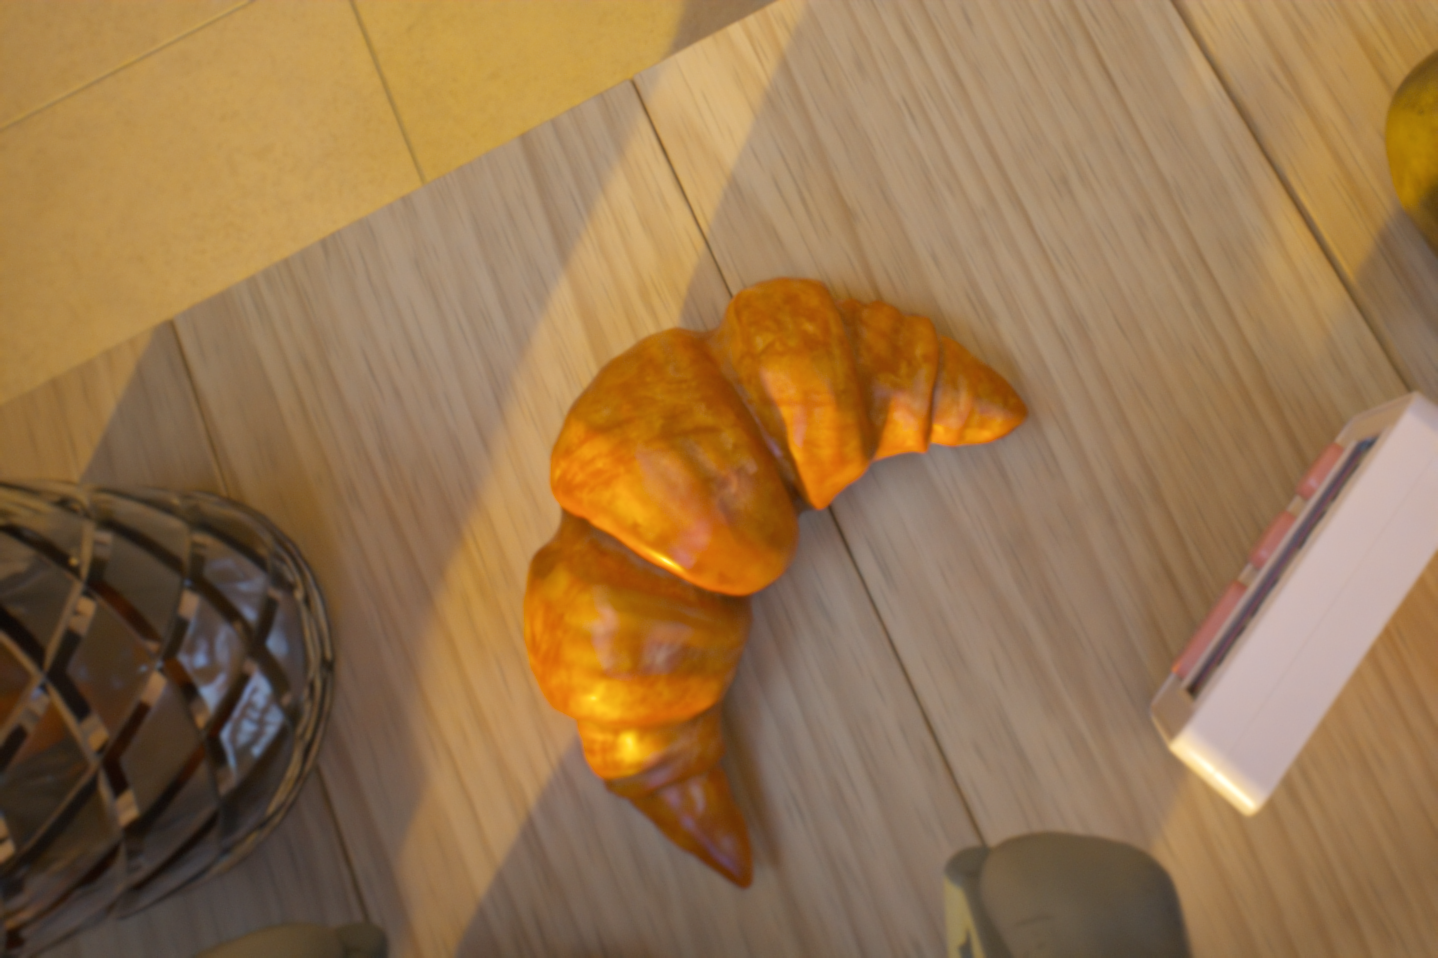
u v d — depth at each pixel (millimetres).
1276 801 359
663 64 432
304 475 408
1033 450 389
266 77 1386
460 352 413
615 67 1352
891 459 392
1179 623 373
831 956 359
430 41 1379
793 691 378
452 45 1376
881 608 382
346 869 377
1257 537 377
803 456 355
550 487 368
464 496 402
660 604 346
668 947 364
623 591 345
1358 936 349
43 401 422
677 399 354
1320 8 416
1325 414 384
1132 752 366
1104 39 420
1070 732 368
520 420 406
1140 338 395
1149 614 374
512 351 412
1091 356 395
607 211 421
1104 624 375
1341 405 384
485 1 1385
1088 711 369
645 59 1351
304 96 1376
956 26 426
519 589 393
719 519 344
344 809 381
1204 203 404
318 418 412
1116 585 377
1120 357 394
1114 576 378
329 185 1348
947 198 412
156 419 417
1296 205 403
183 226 1351
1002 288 403
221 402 417
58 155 1385
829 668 379
